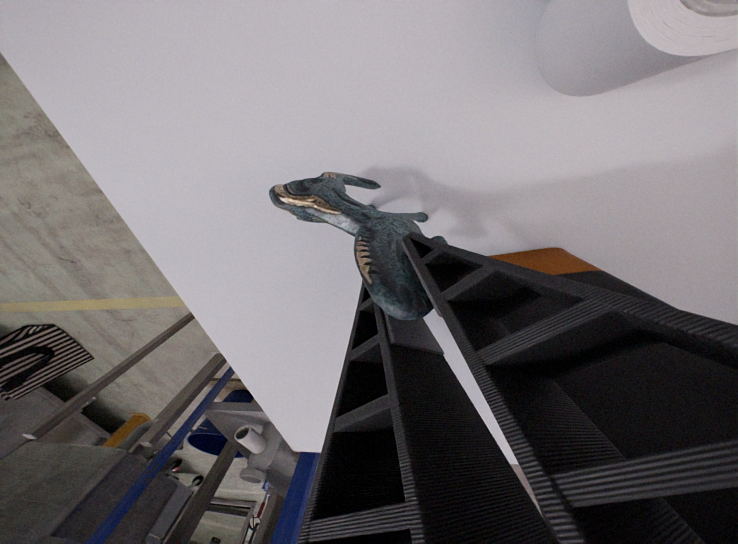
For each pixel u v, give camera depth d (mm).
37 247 1132
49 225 1057
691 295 168
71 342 1492
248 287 204
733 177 129
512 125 126
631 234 150
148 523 663
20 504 530
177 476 2777
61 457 621
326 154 142
